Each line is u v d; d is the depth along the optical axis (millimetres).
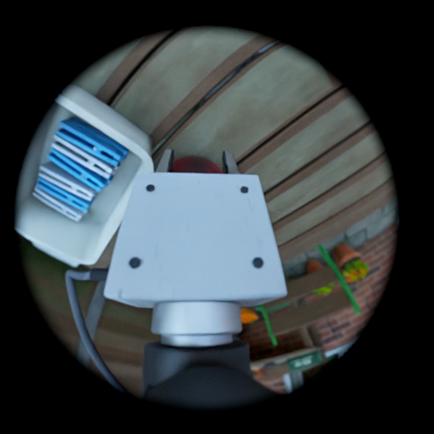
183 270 86
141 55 172
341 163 285
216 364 65
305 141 257
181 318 76
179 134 241
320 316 656
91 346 91
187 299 80
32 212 253
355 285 1568
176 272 86
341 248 1630
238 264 90
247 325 2131
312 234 410
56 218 282
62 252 262
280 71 193
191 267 87
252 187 121
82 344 1025
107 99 201
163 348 73
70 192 258
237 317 87
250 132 245
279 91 209
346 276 1680
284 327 729
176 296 80
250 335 2027
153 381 64
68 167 226
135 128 214
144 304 103
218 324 77
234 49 176
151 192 114
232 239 97
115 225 230
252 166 282
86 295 1273
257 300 93
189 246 94
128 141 160
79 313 98
